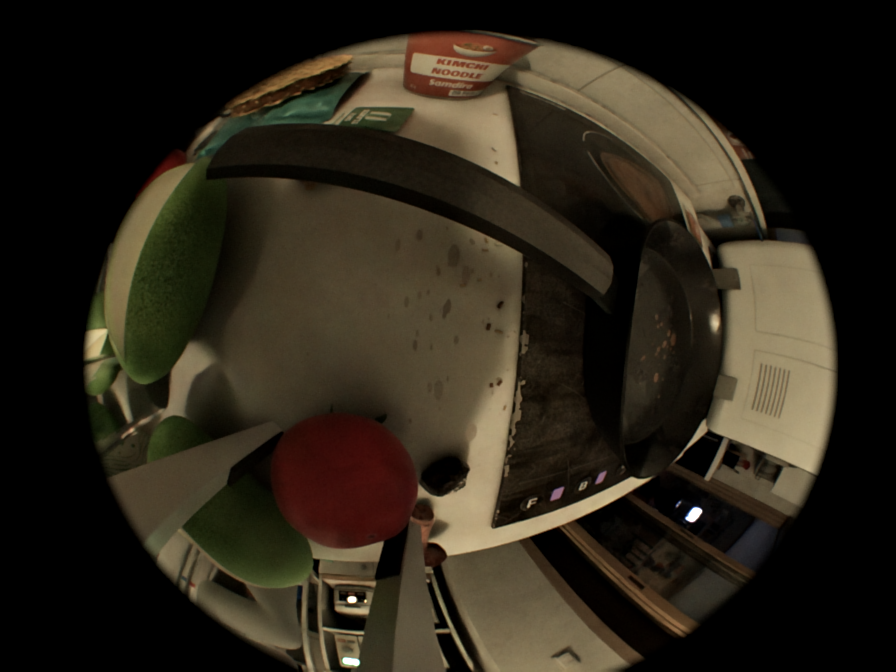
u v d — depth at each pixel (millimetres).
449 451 132
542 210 59
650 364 162
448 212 53
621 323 95
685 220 181
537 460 148
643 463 150
